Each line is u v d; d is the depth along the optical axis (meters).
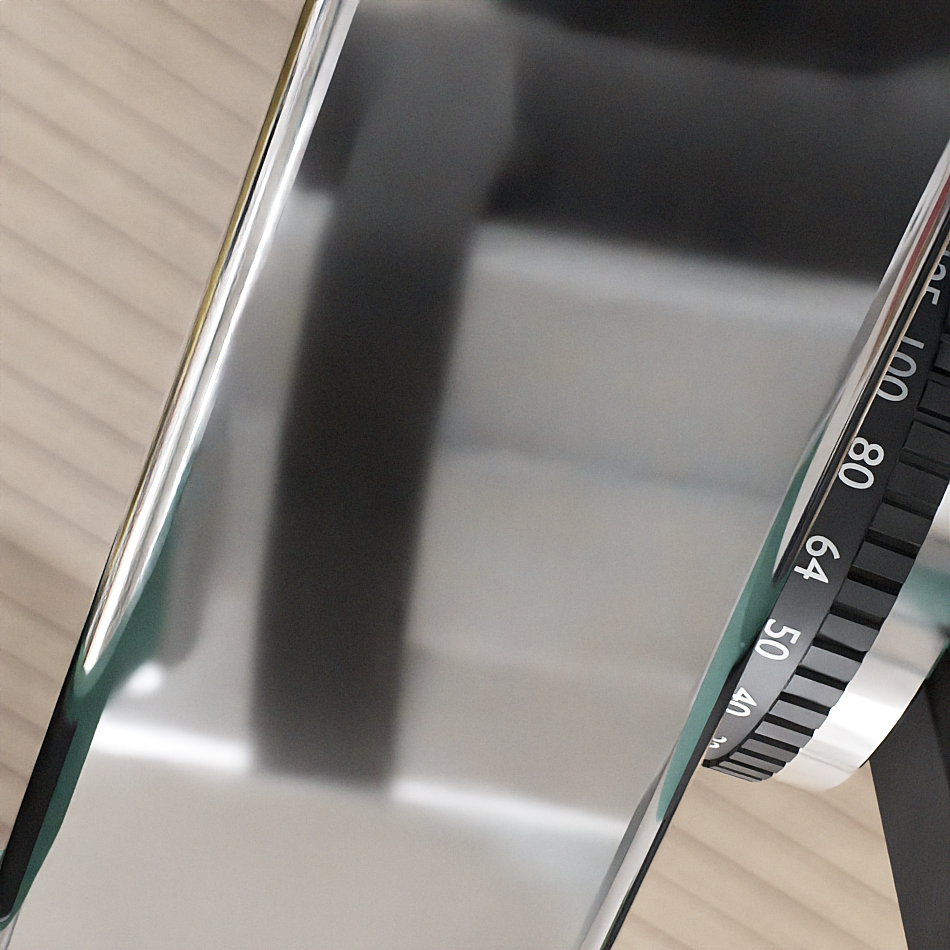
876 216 0.112
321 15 0.111
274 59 0.180
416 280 0.115
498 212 0.113
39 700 0.201
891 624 0.137
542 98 0.111
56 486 0.194
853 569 0.135
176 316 0.188
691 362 0.115
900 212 0.112
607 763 0.124
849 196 0.112
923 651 0.137
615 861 0.126
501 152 0.112
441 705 0.123
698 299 0.114
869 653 0.138
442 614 0.121
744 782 0.199
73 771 0.126
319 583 0.121
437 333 0.116
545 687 0.122
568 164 0.112
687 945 0.205
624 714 0.123
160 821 0.127
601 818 0.125
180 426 0.119
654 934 0.205
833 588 0.136
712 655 0.121
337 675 0.123
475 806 0.125
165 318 0.188
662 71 0.110
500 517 0.119
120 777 0.126
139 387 0.190
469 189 0.113
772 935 0.204
